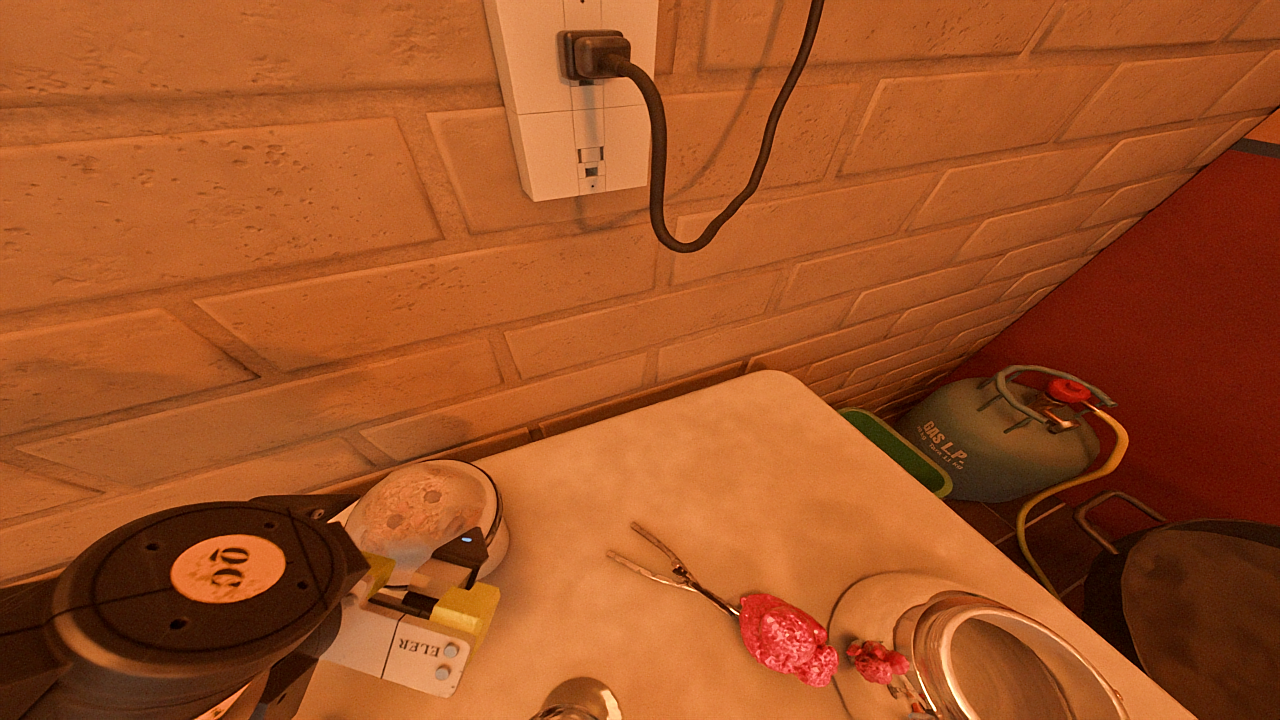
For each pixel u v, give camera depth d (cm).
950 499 108.1
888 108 32.1
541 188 23.5
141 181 18.5
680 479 43.2
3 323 20.9
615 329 40.9
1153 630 52.0
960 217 50.2
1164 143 56.0
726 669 31.1
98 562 9.3
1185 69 43.9
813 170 34.3
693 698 29.8
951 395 96.7
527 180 23.4
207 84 16.9
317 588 11.3
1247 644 51.6
